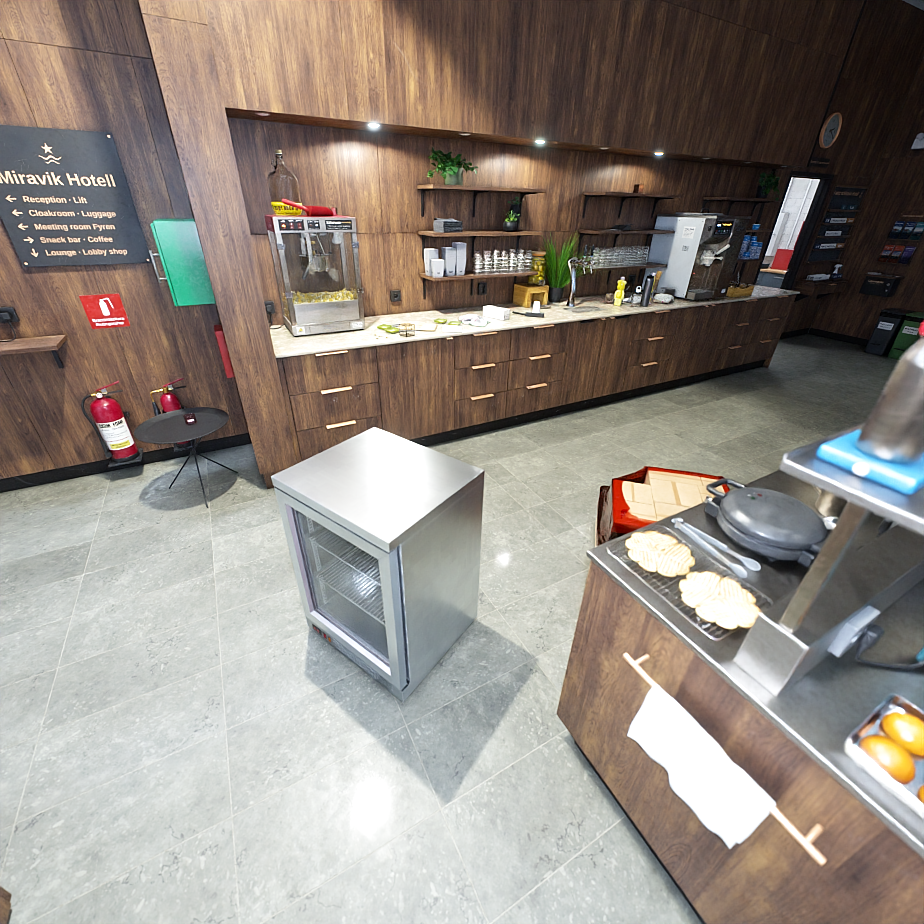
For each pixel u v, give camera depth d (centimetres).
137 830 136.9
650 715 105.0
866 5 456.8
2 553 241.0
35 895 123.7
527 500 293.9
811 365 563.8
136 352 290.3
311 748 158.3
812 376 526.2
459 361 328.0
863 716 82.6
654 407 435.1
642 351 422.7
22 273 248.0
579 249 420.9
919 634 98.9
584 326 372.2
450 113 283.4
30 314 257.3
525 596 221.8
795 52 395.0
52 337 263.0
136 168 251.0
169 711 168.7
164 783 148.0
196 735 161.4
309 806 143.2
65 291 260.1
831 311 675.1
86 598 215.2
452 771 152.8
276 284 311.7
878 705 84.5
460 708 171.9
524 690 178.8
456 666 187.5
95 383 287.2
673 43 335.1
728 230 411.5
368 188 312.2
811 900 85.6
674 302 431.9
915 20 501.8
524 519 276.1
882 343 602.7
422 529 142.5
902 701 82.8
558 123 320.3
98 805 142.3
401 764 154.4
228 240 224.4
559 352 371.9
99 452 306.1
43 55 217.1
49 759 153.6
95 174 242.9
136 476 309.9
